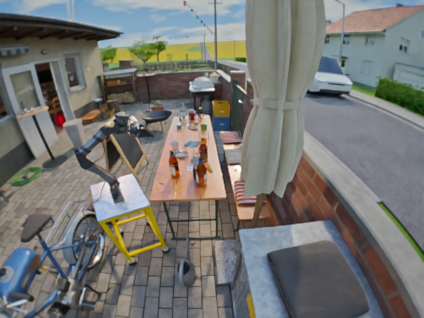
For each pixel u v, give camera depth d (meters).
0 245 1.461
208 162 1.610
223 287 1.336
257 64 0.580
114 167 2.906
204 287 1.338
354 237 0.673
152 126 4.418
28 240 0.773
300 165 1.184
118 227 1.734
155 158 3.124
